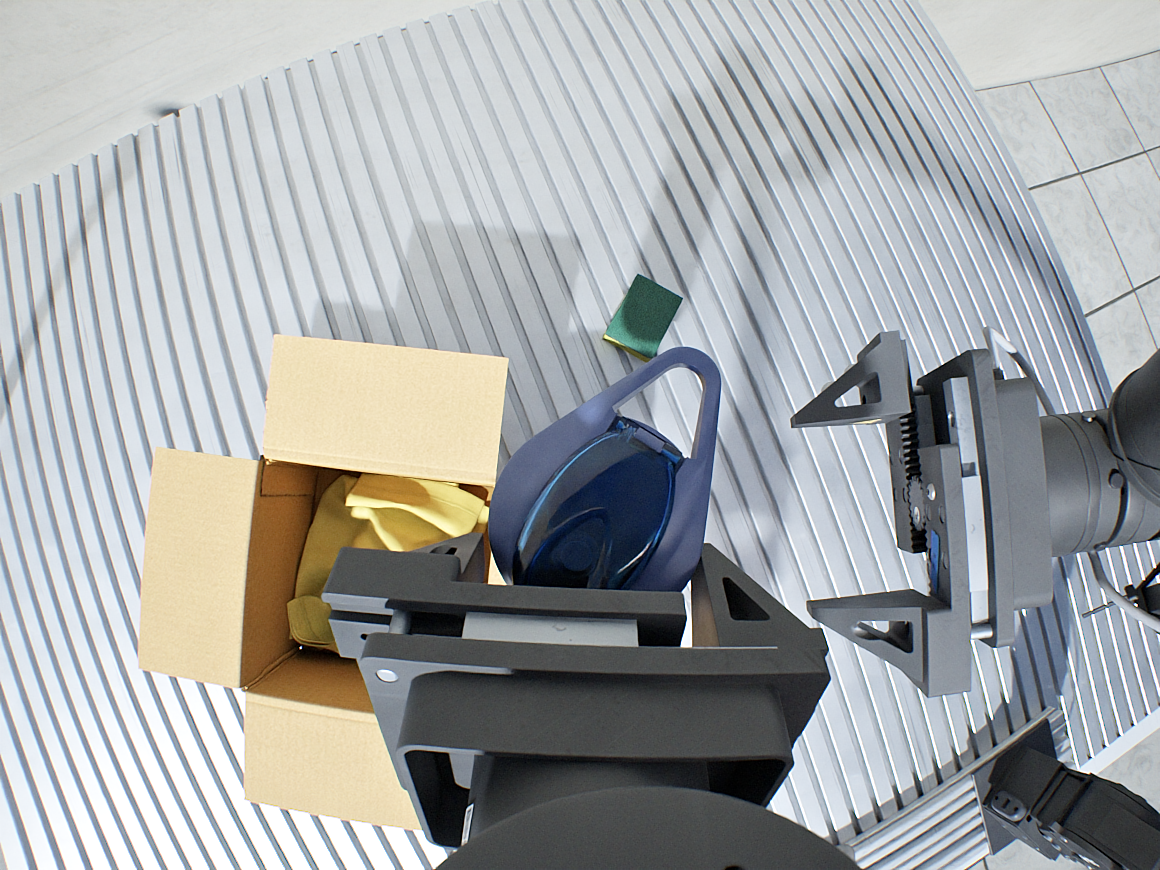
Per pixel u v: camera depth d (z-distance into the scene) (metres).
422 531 0.634
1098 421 0.203
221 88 0.741
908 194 0.763
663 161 0.732
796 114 0.774
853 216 0.753
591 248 0.709
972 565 0.194
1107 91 1.845
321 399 0.490
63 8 0.510
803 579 0.690
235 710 0.612
